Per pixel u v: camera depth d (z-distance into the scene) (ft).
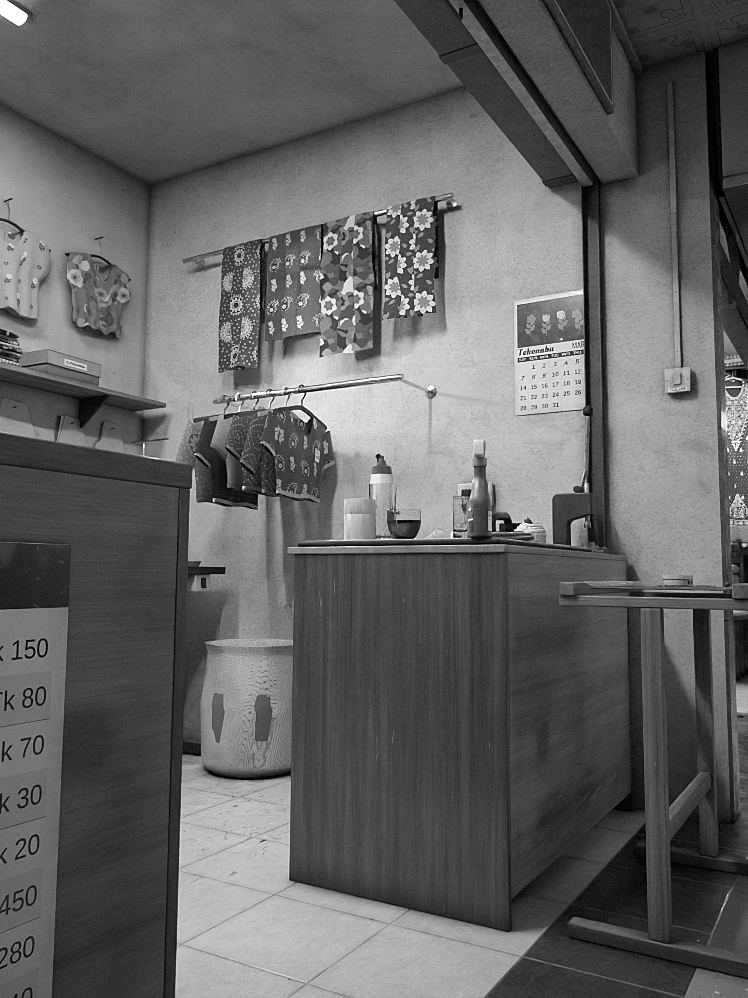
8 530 2.507
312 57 9.979
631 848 7.439
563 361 9.546
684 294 8.937
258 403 11.789
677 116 9.145
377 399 10.788
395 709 6.255
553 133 8.331
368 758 6.334
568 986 4.930
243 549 11.692
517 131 8.560
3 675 2.448
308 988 4.883
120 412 12.556
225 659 9.977
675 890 6.451
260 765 9.768
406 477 10.468
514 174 10.082
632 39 8.879
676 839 7.703
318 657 6.645
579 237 9.593
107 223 12.501
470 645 5.994
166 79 10.447
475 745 5.907
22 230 11.067
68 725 2.662
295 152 11.854
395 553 6.379
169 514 3.089
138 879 2.883
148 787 2.941
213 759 9.887
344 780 6.424
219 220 12.485
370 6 9.075
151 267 13.138
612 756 8.067
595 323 9.393
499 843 5.754
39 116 11.318
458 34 7.031
